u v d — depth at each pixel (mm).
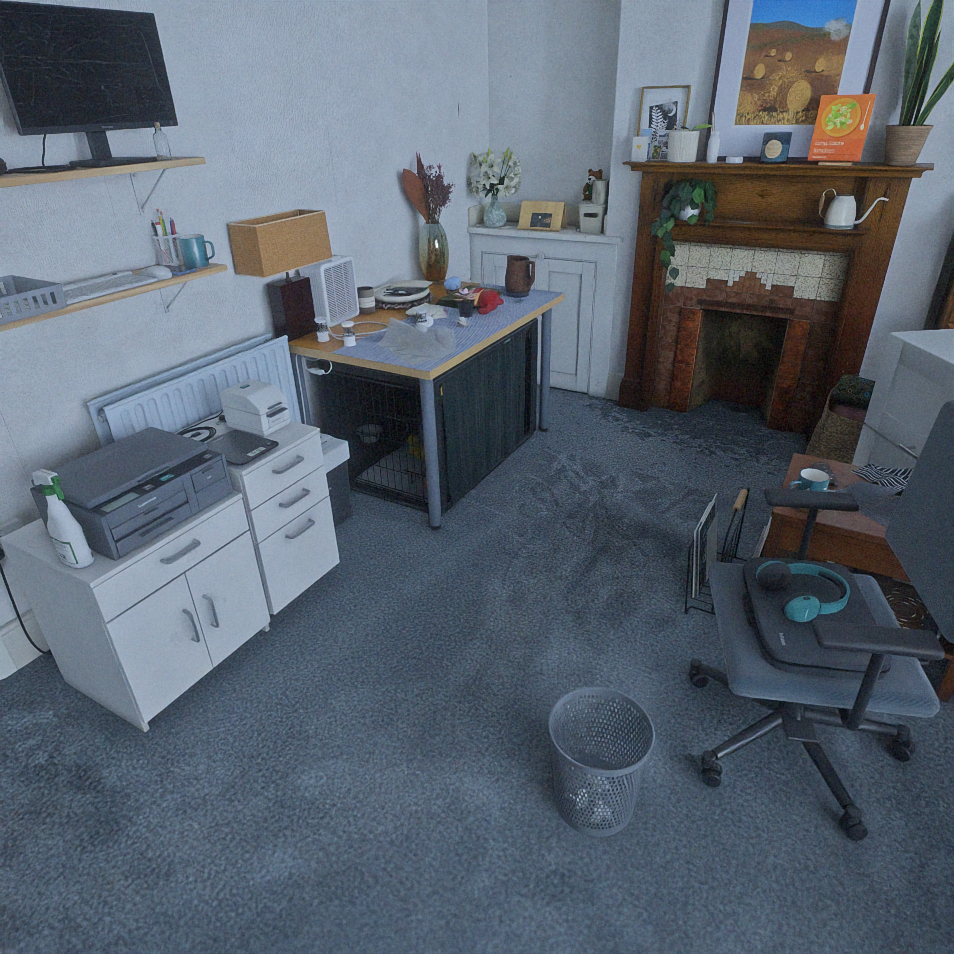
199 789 1800
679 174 3235
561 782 1613
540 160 3830
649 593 2444
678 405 3781
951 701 1980
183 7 2187
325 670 2161
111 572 1727
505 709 2003
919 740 1867
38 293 1769
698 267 3412
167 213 2305
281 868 1608
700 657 2162
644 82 3179
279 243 2543
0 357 1960
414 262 3580
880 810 1691
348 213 3064
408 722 1972
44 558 1783
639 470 3233
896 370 2541
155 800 1775
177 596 1932
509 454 3416
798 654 1512
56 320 2071
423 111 3356
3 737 1968
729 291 3387
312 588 2526
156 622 1889
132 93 1957
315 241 2699
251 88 2476
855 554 1929
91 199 2078
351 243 3127
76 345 2141
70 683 2127
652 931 1464
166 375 2356
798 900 1511
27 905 1551
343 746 1906
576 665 2148
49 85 1768
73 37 1791
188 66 2248
